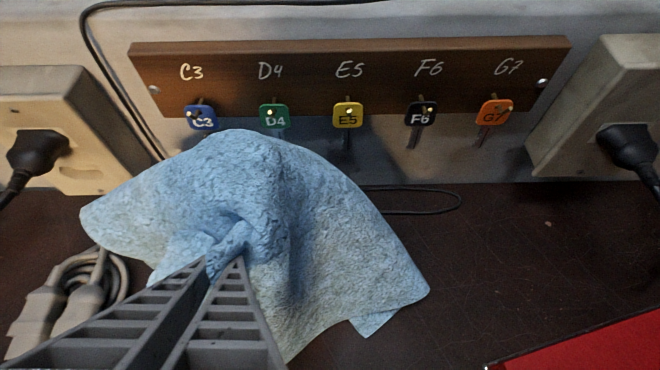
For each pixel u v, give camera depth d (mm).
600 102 231
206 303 109
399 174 368
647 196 357
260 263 150
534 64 235
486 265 318
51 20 219
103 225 198
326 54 226
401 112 271
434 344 282
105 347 90
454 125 305
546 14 220
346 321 292
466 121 301
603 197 357
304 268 200
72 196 363
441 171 364
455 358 276
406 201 356
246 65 232
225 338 99
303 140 319
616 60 218
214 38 230
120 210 191
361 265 249
